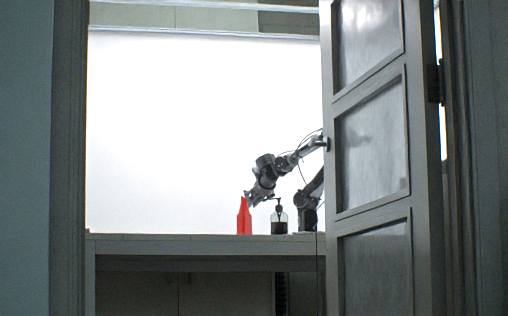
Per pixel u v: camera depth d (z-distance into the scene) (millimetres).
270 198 4085
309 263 4790
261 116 4913
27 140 1636
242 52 4942
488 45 2517
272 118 4924
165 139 4788
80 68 2293
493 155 2472
